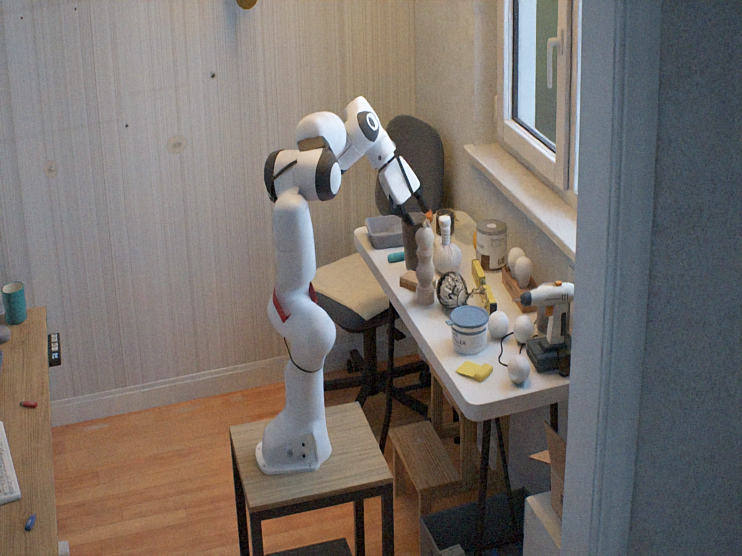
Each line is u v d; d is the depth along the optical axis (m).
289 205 2.789
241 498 3.250
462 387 3.005
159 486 4.082
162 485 4.087
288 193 2.822
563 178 3.411
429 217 3.953
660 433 1.730
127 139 4.193
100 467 4.194
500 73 3.800
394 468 3.942
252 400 4.593
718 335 1.707
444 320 3.340
